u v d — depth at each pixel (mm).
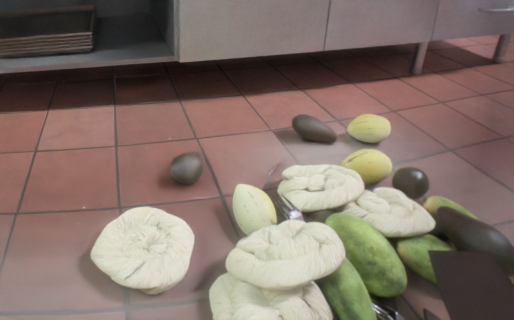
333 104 923
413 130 756
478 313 280
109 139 833
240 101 984
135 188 661
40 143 825
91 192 655
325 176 560
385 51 1300
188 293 437
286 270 352
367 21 906
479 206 500
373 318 319
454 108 825
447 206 433
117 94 1071
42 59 939
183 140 816
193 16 859
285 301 353
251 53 908
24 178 699
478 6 925
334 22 898
